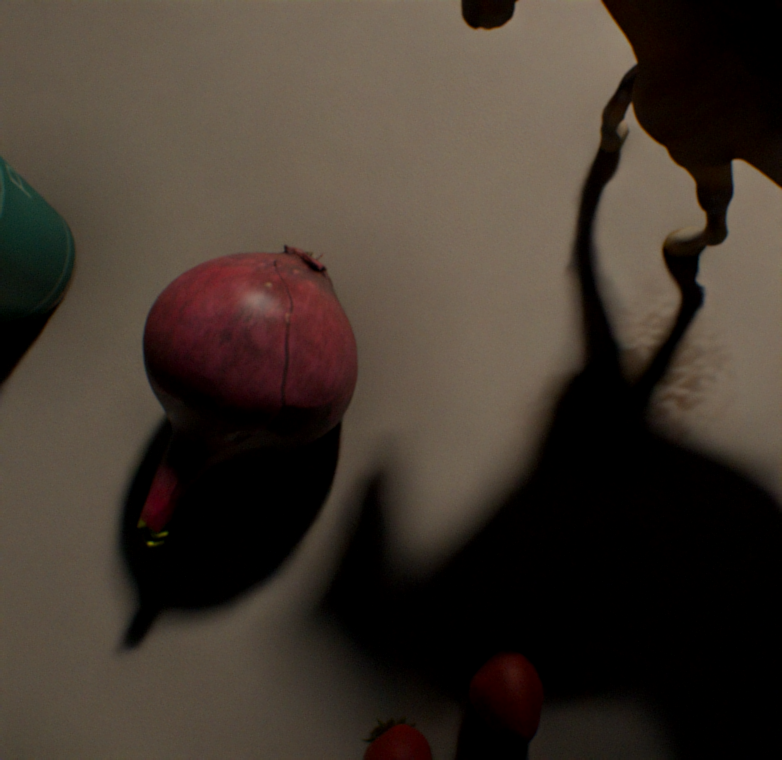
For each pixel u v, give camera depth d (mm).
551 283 320
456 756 292
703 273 309
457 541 308
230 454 289
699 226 313
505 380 316
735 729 276
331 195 349
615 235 319
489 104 342
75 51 394
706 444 296
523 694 270
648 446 300
